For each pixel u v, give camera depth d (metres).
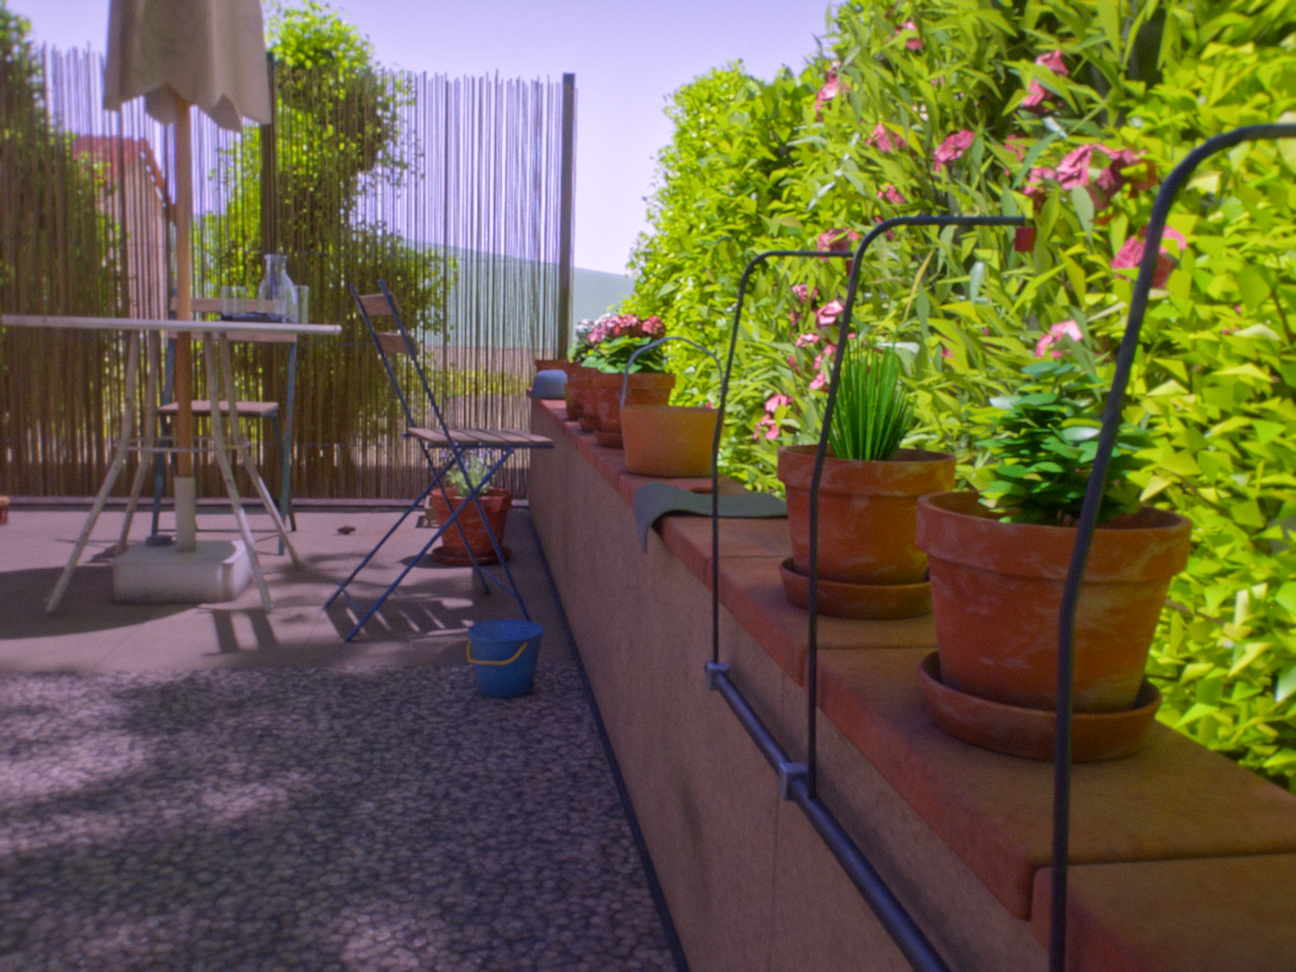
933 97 1.759
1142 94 1.338
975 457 1.580
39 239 4.098
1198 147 0.393
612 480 1.839
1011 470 0.598
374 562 3.380
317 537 3.749
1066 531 0.563
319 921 1.334
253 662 2.343
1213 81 1.199
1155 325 0.984
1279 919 0.436
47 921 1.314
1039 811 0.530
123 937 1.285
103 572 3.130
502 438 2.703
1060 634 0.428
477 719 2.045
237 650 2.425
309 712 2.052
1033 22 1.517
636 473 1.757
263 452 4.344
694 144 3.997
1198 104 1.157
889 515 0.869
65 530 3.724
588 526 2.322
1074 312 1.321
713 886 1.141
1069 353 1.245
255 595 2.922
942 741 0.620
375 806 1.658
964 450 1.426
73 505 4.311
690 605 1.271
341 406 4.365
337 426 4.381
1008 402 0.647
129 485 4.277
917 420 1.799
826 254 0.959
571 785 1.760
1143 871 0.473
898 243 1.975
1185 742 0.631
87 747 1.850
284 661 2.357
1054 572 0.567
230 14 2.755
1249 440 1.065
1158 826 0.518
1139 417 1.156
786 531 1.287
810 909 0.824
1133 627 0.586
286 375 4.314
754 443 2.644
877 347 1.776
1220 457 0.974
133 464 4.270
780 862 0.903
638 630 1.646
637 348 2.174
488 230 4.365
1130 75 1.377
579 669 2.419
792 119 2.834
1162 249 1.060
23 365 4.144
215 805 1.644
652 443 1.723
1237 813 0.536
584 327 2.791
